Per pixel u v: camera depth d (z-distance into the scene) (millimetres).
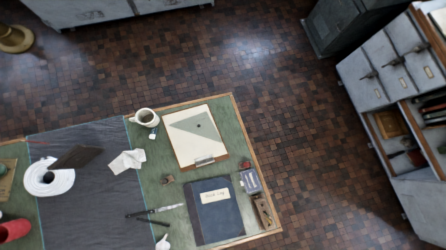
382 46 1457
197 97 1943
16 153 944
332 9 1749
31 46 1969
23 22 2020
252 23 2145
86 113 1859
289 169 1840
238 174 973
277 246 1699
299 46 2114
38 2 1636
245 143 1006
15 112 1830
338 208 1788
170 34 2071
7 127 1798
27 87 1883
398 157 1805
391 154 1772
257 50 2080
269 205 952
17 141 956
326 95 2012
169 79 1968
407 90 1385
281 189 1799
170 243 896
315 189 1813
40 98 1867
